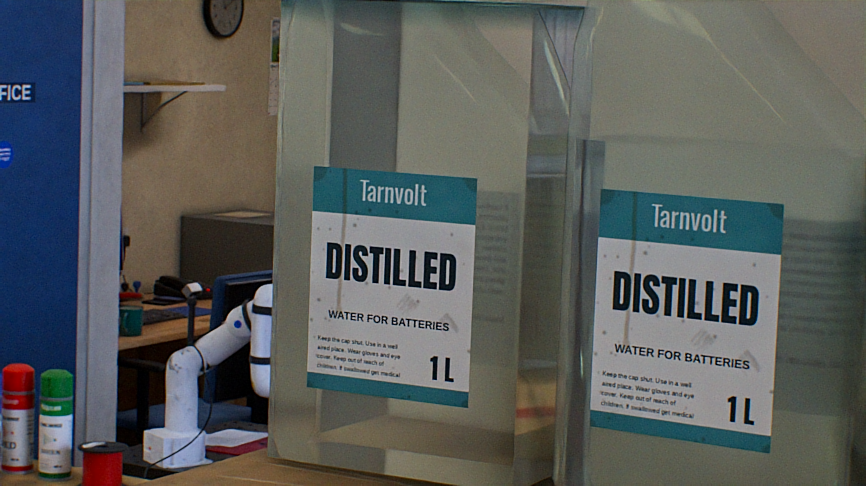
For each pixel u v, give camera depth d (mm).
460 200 739
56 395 4106
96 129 6329
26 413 4168
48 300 6176
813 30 807
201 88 7739
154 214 8047
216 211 8408
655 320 703
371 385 762
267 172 8705
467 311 741
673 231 697
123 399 7715
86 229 6345
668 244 698
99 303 6432
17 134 5993
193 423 5132
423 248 747
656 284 702
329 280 766
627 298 708
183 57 8121
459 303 742
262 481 759
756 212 680
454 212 740
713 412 694
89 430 6429
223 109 8388
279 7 8675
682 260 696
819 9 805
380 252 755
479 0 880
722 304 689
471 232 738
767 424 684
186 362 5101
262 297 4911
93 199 6346
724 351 690
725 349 690
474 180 736
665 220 698
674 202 696
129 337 6921
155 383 7749
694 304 695
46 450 4120
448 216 741
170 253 8160
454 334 744
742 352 687
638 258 705
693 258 694
